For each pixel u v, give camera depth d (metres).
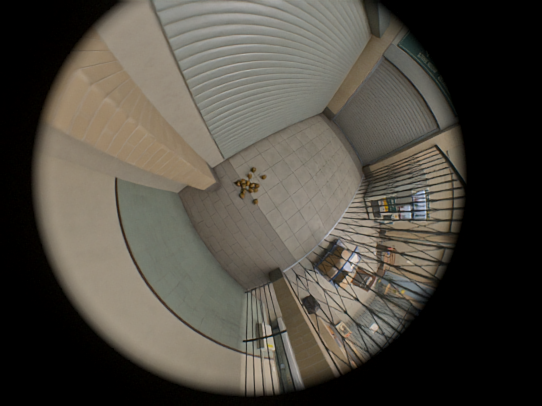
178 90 0.396
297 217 1.527
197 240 1.313
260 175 1.699
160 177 0.982
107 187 0.268
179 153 0.584
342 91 1.129
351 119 1.489
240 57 0.362
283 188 1.647
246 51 0.324
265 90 0.785
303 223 1.497
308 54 0.379
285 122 1.677
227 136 1.202
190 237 1.208
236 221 1.525
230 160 1.762
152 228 0.656
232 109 0.850
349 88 0.905
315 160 1.772
